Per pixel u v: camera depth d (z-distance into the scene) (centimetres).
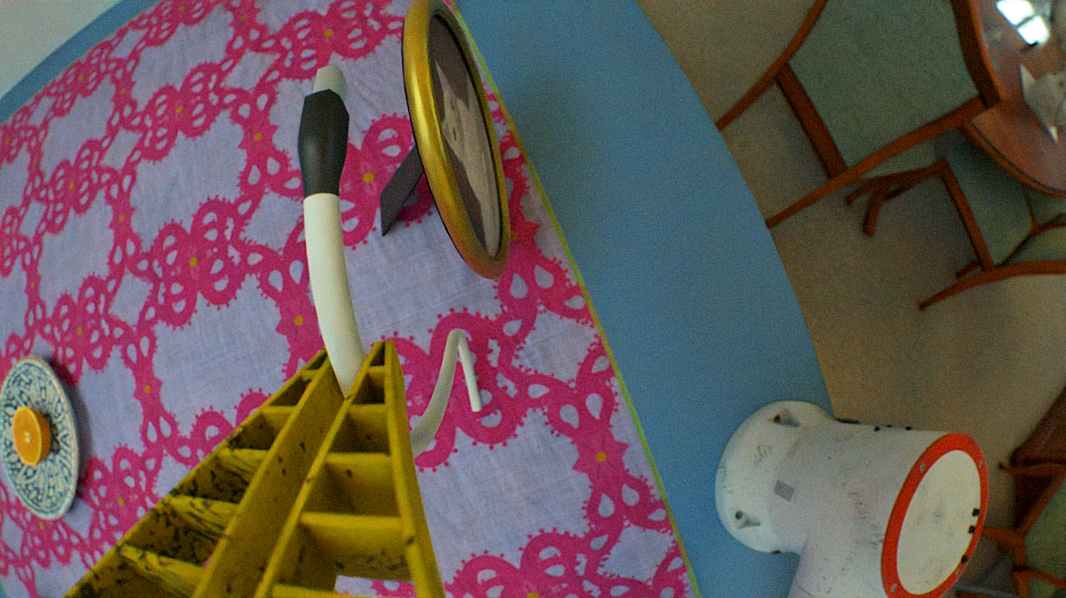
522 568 36.9
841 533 22.1
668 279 41.2
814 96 94.7
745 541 35.7
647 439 39.2
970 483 18.5
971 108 47.7
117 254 39.0
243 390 38.0
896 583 17.5
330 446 6.7
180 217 40.0
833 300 136.4
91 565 33.3
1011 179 93.6
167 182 40.4
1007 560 119.2
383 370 8.6
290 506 6.6
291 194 40.8
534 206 41.5
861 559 19.8
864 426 27.8
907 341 136.0
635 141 43.1
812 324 134.8
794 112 104.5
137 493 35.5
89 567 33.2
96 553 33.7
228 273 39.4
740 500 34.8
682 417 39.5
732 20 151.8
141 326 38.1
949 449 18.8
